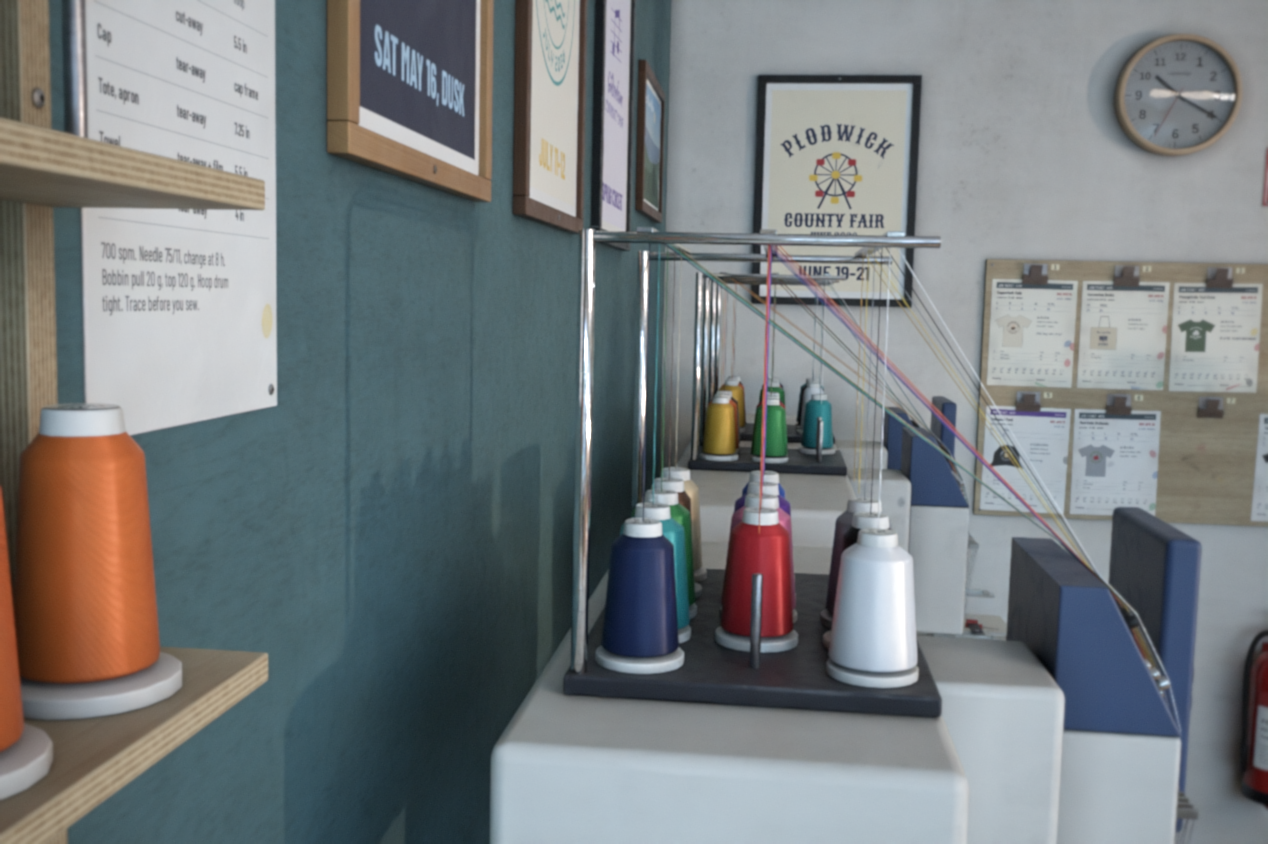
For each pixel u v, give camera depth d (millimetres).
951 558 2137
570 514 1938
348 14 842
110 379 584
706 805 768
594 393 2148
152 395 623
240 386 725
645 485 3058
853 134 3264
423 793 1153
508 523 1484
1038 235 3240
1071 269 3227
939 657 1036
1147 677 998
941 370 3303
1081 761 1011
